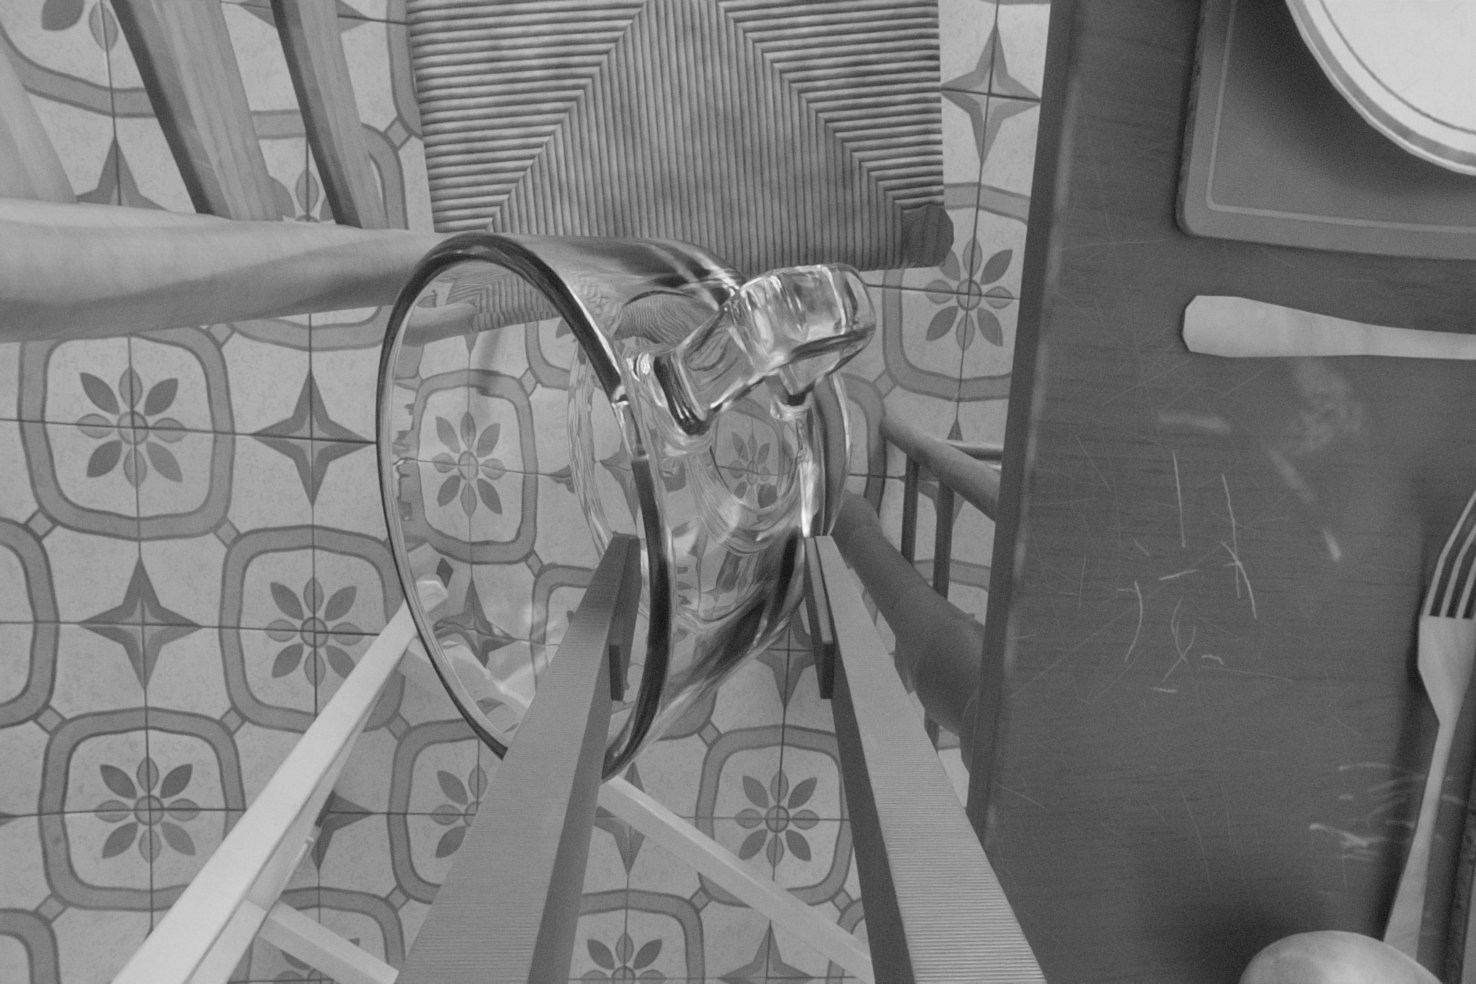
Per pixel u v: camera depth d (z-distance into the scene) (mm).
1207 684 362
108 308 257
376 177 1003
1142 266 331
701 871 961
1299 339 334
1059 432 338
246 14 962
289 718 1090
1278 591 359
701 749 1157
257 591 1061
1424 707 375
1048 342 332
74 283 241
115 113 964
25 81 953
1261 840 377
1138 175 325
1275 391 345
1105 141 322
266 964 1137
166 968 469
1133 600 352
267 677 1079
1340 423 350
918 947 82
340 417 1040
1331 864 383
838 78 618
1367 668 369
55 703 1056
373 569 1072
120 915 1106
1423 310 346
